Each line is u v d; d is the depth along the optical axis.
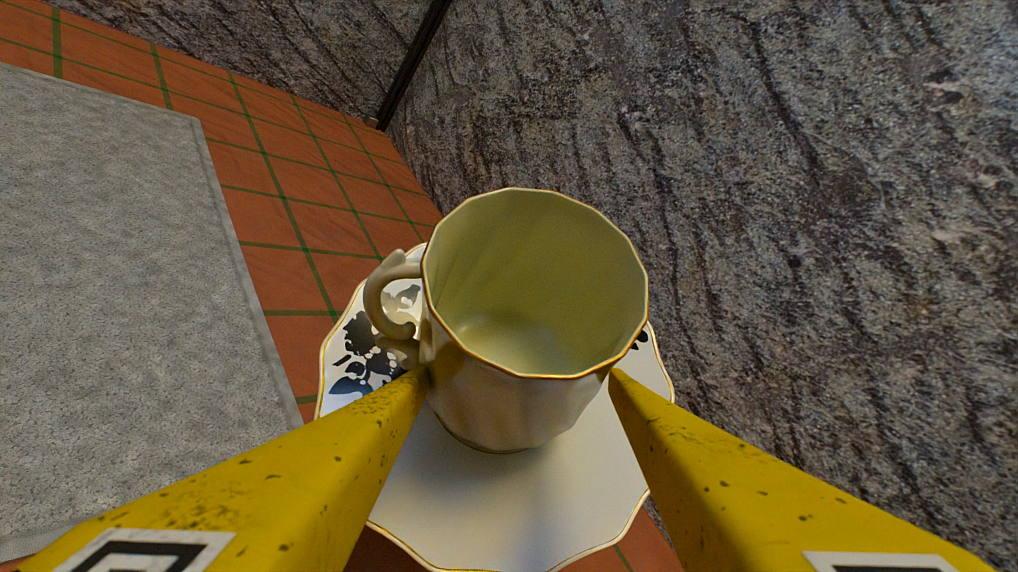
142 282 0.318
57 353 0.255
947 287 0.331
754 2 0.425
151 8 0.550
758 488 0.073
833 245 0.378
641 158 0.495
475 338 0.195
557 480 0.177
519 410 0.127
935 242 0.336
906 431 0.343
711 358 0.438
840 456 0.369
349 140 0.714
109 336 0.278
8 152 0.330
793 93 0.401
